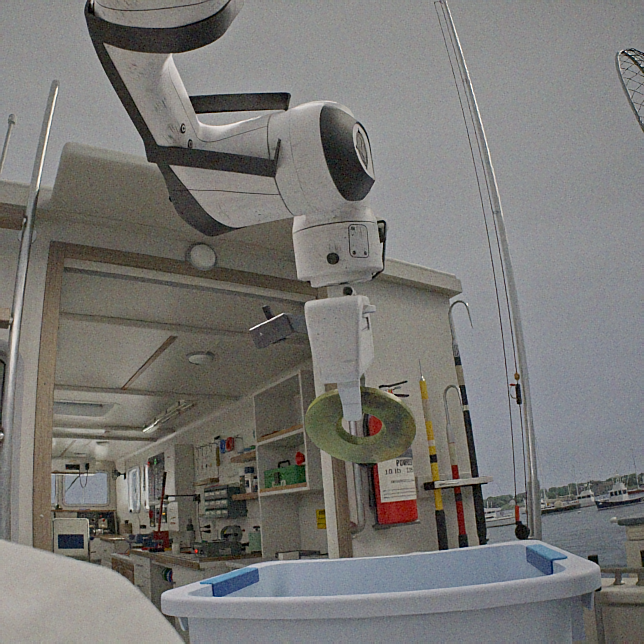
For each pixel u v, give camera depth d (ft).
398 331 6.343
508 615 0.949
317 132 1.271
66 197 4.365
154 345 8.383
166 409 13.211
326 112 1.295
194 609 1.152
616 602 4.280
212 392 11.731
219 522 12.903
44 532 3.792
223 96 1.384
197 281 5.341
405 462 5.141
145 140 1.271
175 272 5.084
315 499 9.216
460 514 5.635
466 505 6.026
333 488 5.231
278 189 1.367
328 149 1.277
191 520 13.612
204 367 9.769
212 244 5.397
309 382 8.583
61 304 6.570
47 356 4.237
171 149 1.288
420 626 1.001
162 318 7.290
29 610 0.178
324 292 5.901
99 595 0.219
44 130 4.382
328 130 1.275
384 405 1.701
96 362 9.070
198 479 14.343
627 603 4.185
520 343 6.751
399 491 5.031
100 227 4.883
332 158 1.285
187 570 9.325
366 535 5.224
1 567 0.207
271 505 9.442
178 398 11.616
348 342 1.411
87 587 0.218
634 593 4.134
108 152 3.998
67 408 13.284
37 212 4.532
